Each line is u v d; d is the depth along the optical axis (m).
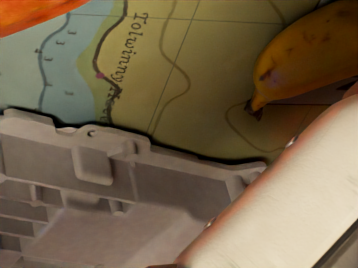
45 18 0.296
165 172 0.496
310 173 0.101
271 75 0.423
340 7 0.415
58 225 0.470
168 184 0.492
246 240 0.098
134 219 0.482
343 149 0.102
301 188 0.100
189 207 0.491
